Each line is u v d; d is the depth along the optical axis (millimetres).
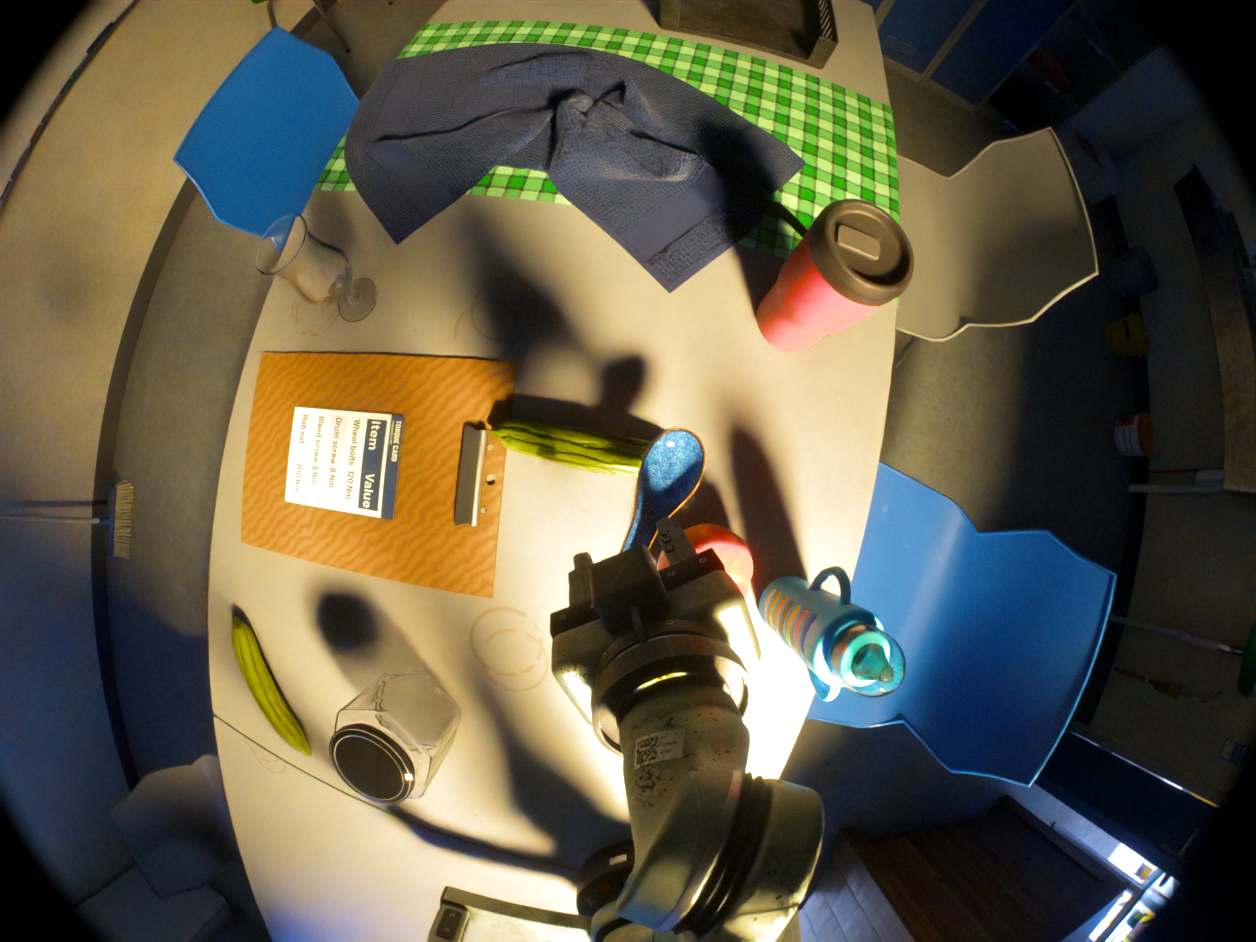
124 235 899
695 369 423
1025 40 648
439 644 413
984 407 1159
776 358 424
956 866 786
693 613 190
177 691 1114
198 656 1122
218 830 615
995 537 599
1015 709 438
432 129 430
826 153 433
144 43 453
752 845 86
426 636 414
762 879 77
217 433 1152
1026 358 1167
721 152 418
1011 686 467
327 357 420
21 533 628
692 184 421
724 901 76
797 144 433
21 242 397
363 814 404
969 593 627
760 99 436
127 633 1120
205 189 456
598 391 422
